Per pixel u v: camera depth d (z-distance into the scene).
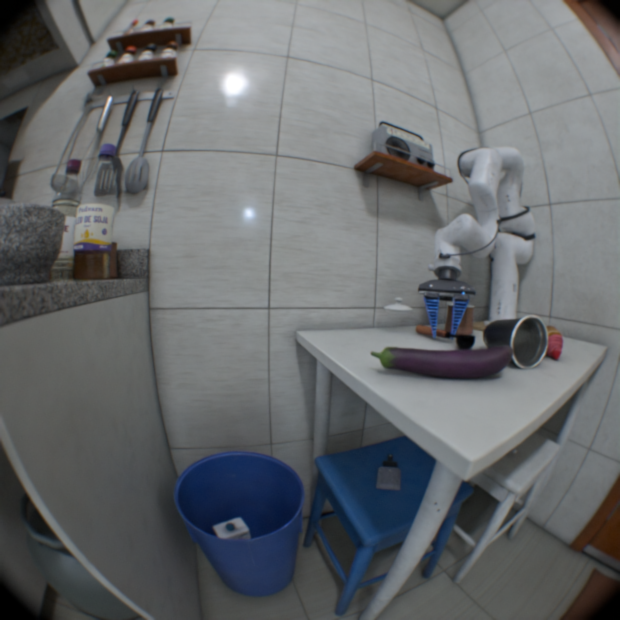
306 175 0.633
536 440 0.509
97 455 0.220
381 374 0.364
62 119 0.359
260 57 0.532
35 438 0.113
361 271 0.715
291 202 0.630
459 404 0.255
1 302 0.095
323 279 0.681
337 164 0.656
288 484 0.569
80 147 0.411
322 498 0.567
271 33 0.522
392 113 0.694
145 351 0.504
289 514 0.569
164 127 0.491
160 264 0.544
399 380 0.339
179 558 0.365
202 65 0.483
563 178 0.528
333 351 0.483
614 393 0.373
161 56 0.393
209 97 0.514
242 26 0.485
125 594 0.113
